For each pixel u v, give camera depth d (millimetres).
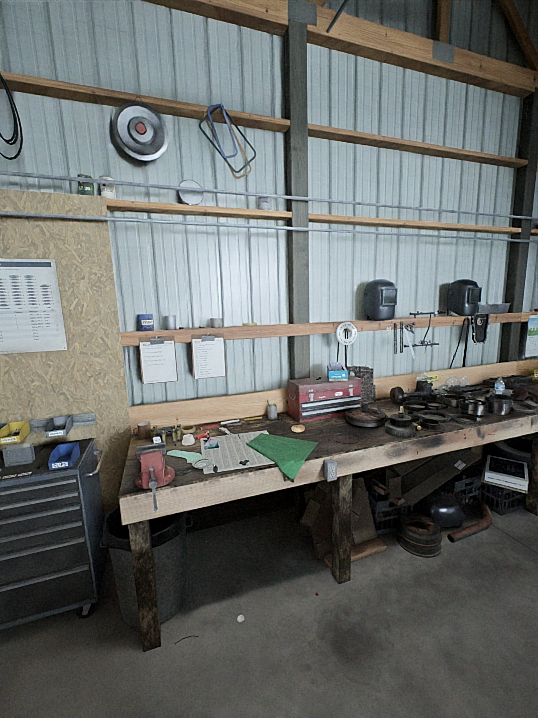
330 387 2323
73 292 1931
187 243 2232
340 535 1950
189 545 2385
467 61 2637
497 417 2264
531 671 1503
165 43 2008
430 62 2515
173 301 2255
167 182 2130
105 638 1721
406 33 2427
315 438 2005
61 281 1903
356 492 2421
